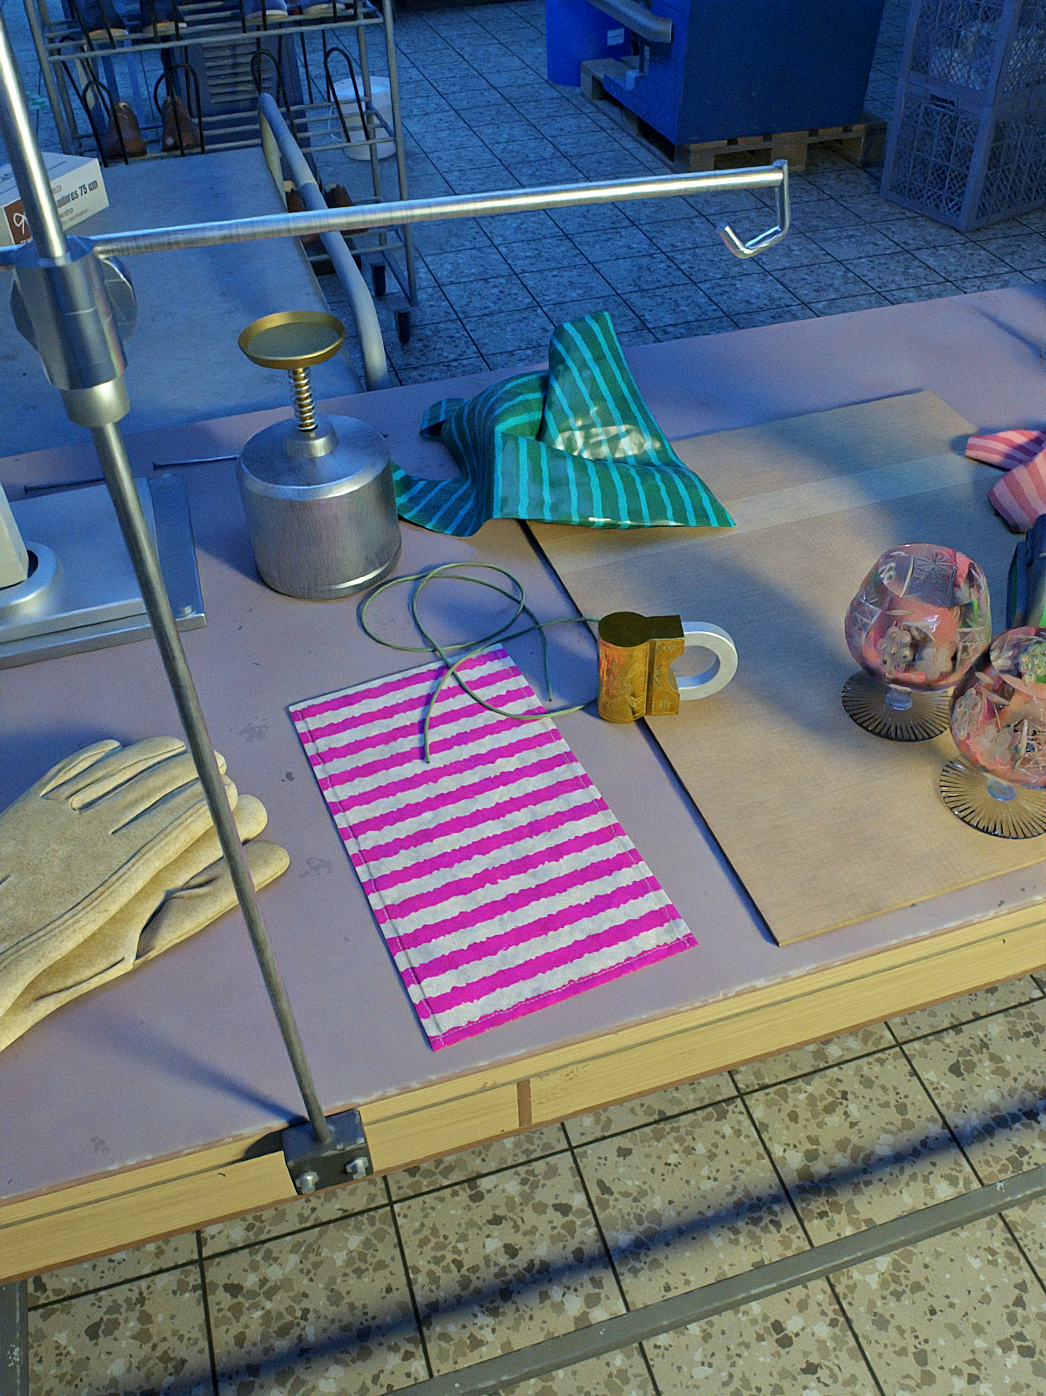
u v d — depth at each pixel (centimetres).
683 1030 71.0
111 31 262.4
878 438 111.2
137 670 89.9
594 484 97.3
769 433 112.3
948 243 377.4
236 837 45.2
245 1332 140.2
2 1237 76.8
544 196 33.8
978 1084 161.7
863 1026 94.4
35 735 84.9
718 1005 68.6
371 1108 64.5
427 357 325.9
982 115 358.9
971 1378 134.0
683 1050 87.7
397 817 78.0
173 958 70.3
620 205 407.4
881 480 105.8
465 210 33.3
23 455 114.1
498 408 101.3
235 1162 65.6
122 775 75.9
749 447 110.5
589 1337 117.9
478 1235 148.4
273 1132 63.1
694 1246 146.6
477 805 78.6
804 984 70.1
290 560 92.9
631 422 107.8
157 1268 146.0
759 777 79.3
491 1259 146.1
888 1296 141.3
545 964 69.2
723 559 97.5
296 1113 62.8
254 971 69.5
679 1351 137.5
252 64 270.8
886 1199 150.2
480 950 70.0
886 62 536.7
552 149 453.3
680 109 401.4
